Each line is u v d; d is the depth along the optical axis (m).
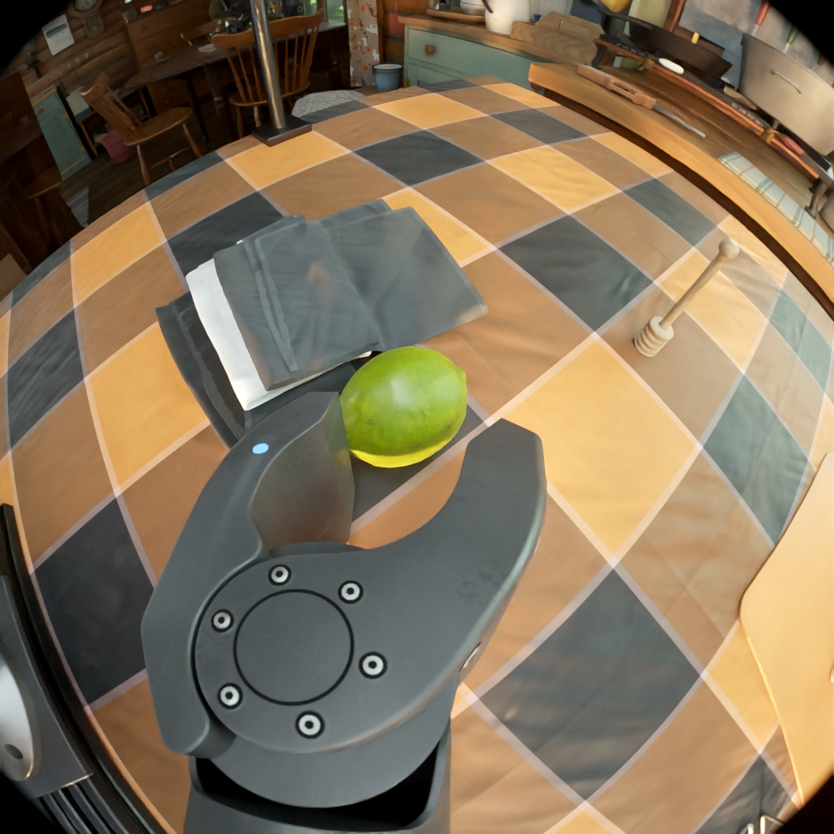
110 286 0.260
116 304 0.250
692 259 0.295
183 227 0.289
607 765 0.135
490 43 0.729
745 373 0.242
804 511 0.191
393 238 0.274
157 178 1.781
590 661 0.162
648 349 0.234
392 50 1.297
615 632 0.168
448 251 0.270
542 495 0.095
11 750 0.069
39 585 0.157
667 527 0.192
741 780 0.113
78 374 0.222
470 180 0.319
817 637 0.149
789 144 0.310
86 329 0.240
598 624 0.170
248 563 0.075
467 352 0.235
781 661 0.146
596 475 0.204
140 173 1.844
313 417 0.123
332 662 0.059
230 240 0.278
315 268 0.234
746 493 0.200
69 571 0.164
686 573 0.180
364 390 0.162
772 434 0.220
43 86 1.285
